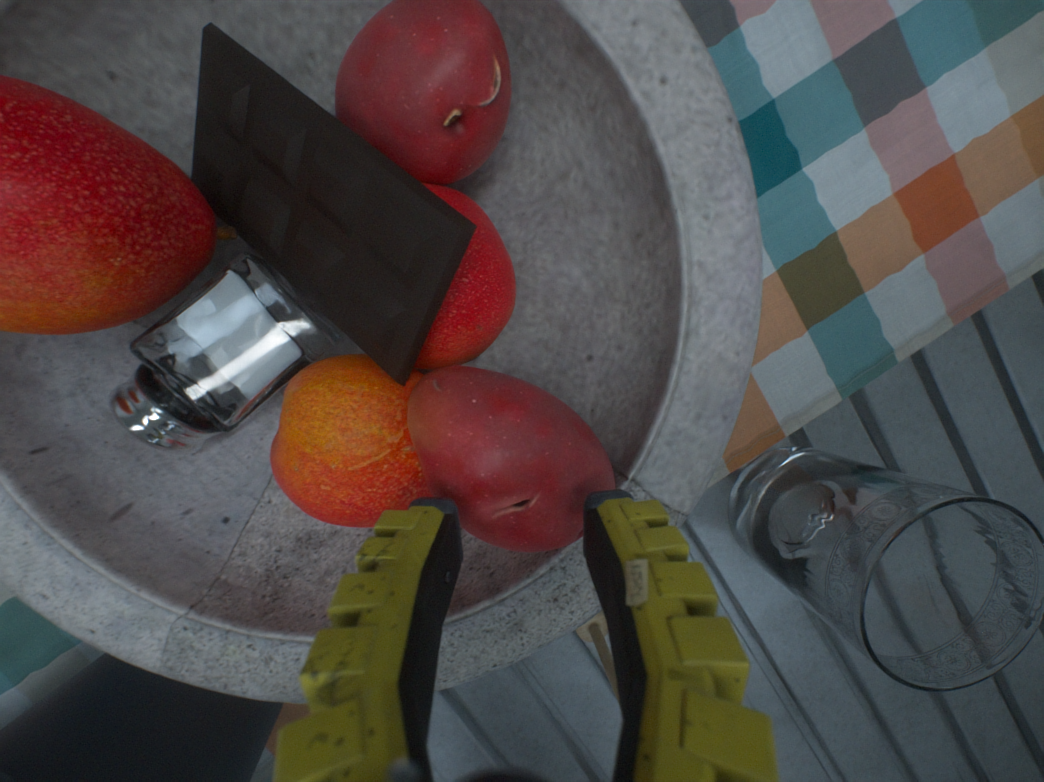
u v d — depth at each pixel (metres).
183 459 0.193
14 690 0.251
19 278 0.117
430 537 0.108
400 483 0.157
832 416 0.274
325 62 0.181
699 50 0.151
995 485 0.291
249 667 0.164
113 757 0.168
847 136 0.251
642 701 0.069
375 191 0.136
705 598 0.085
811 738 0.319
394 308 0.145
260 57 0.175
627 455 0.173
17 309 0.122
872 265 0.262
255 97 0.150
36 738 0.154
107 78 0.159
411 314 0.144
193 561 0.175
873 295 0.265
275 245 0.164
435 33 0.128
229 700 0.224
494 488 0.127
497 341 0.223
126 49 0.157
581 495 0.137
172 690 0.204
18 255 0.113
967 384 0.279
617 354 0.193
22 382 0.161
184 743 0.193
